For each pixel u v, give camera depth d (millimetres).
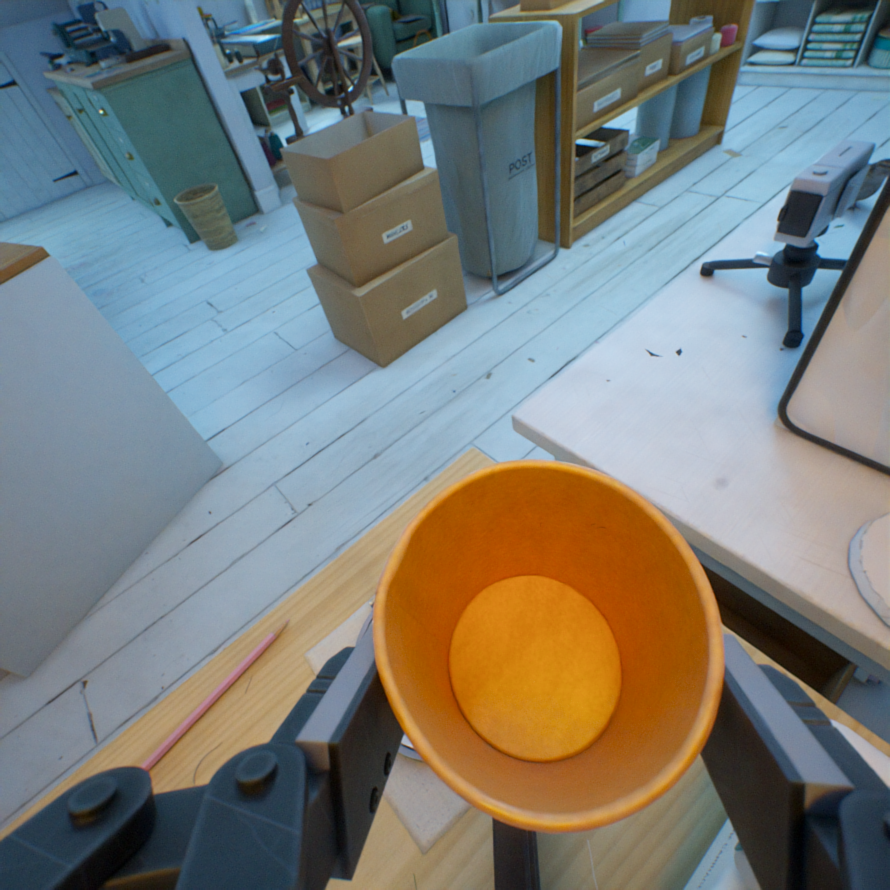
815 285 600
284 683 391
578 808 72
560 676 131
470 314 1994
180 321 2398
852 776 61
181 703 395
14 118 3897
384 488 1464
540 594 143
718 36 2201
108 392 1268
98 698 1186
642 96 2042
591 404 534
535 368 1703
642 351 576
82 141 4085
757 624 831
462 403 1651
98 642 1288
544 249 2235
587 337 1765
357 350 1941
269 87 2435
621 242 2158
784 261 559
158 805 63
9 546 1148
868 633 343
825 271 614
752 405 494
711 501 431
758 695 71
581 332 1790
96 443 1271
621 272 2002
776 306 587
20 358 1083
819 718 71
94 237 3464
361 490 1475
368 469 1527
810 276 554
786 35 2926
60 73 2971
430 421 1620
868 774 61
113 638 1288
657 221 2223
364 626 401
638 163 2317
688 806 298
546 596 143
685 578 88
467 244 2003
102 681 1213
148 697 1165
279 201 3195
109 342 1242
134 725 390
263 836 52
